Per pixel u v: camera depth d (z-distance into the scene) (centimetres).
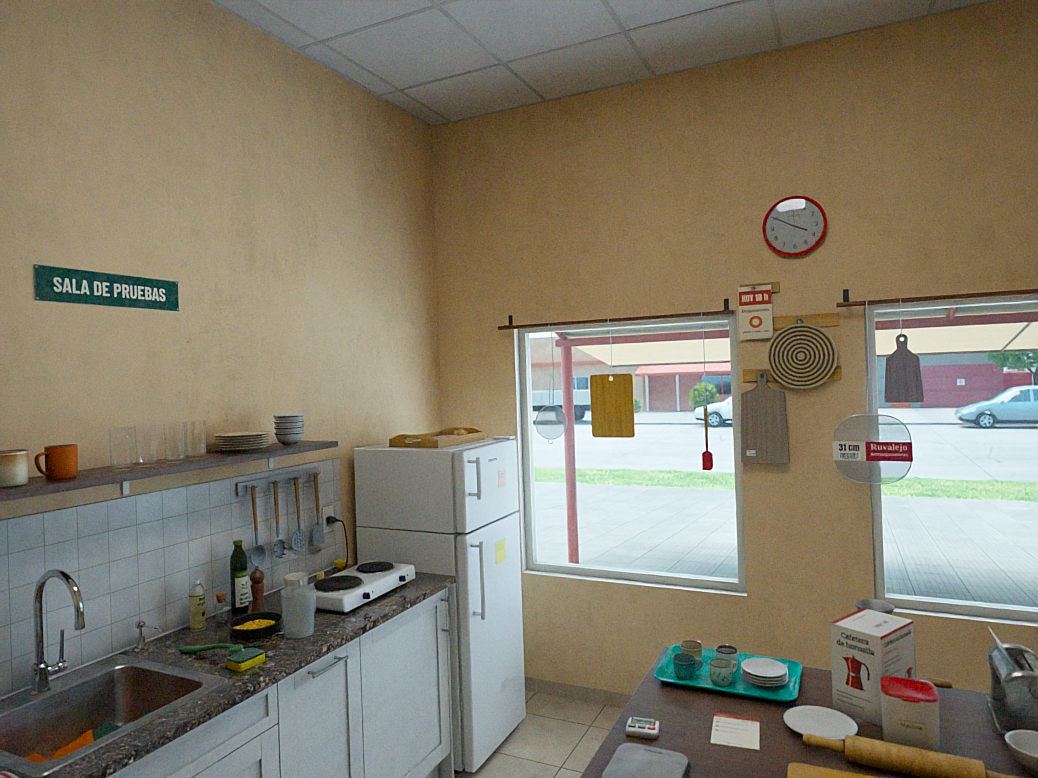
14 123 204.7
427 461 311.3
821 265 321.0
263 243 291.0
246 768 201.5
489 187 397.1
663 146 352.7
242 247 280.8
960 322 534.5
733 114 337.5
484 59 328.1
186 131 258.6
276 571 290.2
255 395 284.3
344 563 317.0
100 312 226.4
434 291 410.9
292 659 216.3
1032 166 285.6
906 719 151.4
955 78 297.1
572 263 375.2
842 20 302.5
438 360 412.3
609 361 814.4
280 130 302.1
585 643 374.3
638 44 318.3
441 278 412.0
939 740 157.4
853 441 309.1
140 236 240.2
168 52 252.7
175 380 250.8
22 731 189.4
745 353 336.2
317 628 242.7
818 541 322.8
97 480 199.0
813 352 318.2
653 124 354.9
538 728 347.3
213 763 190.9
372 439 352.9
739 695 180.9
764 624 333.7
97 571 221.7
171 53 253.9
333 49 312.3
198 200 262.4
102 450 225.4
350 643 243.3
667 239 352.4
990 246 292.2
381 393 361.0
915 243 304.3
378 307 361.1
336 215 333.6
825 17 299.4
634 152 359.4
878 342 655.7
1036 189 285.1
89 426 221.9
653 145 355.0
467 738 303.6
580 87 364.1
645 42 316.6
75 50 221.9
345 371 335.7
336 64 328.0
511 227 391.2
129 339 235.2
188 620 251.2
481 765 316.1
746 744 158.4
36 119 210.4
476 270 401.4
